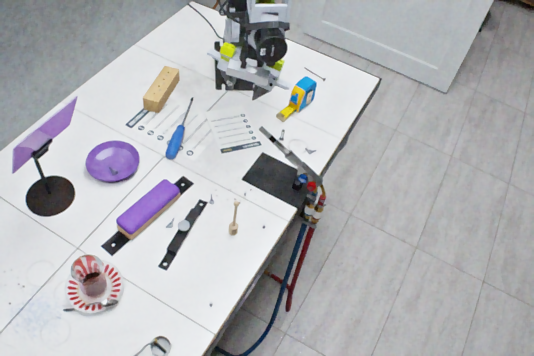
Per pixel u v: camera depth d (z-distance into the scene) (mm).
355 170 2180
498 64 2849
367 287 1814
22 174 1040
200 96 1252
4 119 1039
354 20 2598
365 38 2628
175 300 896
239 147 1152
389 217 2032
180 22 1454
